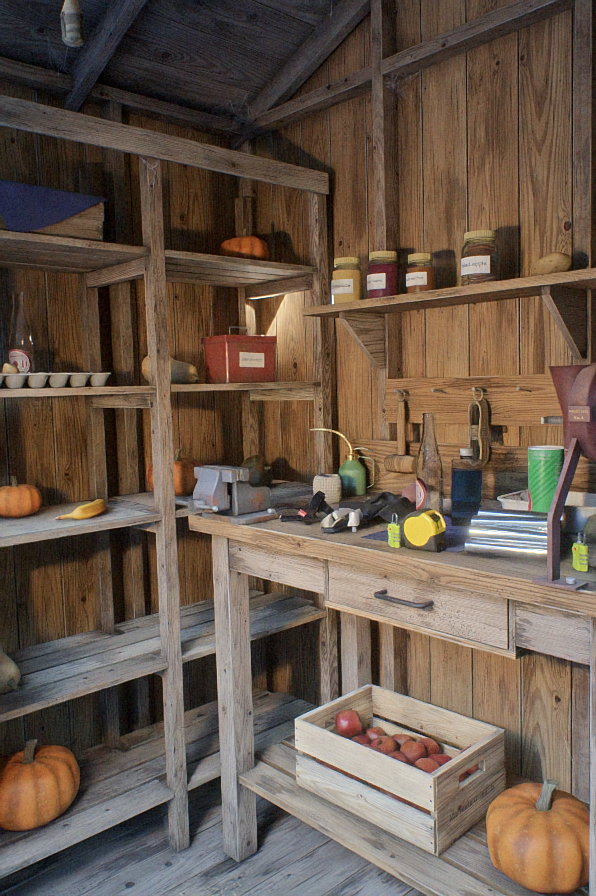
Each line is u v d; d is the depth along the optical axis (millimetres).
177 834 1906
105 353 2206
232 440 2541
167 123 2318
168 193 2331
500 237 1841
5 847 1680
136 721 2277
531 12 1677
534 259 1779
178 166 2352
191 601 2453
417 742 1783
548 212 1744
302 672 2513
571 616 1157
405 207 2048
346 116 2180
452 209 1937
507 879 1437
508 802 1460
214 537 1831
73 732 2186
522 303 1811
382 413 2083
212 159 1881
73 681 1756
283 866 1845
